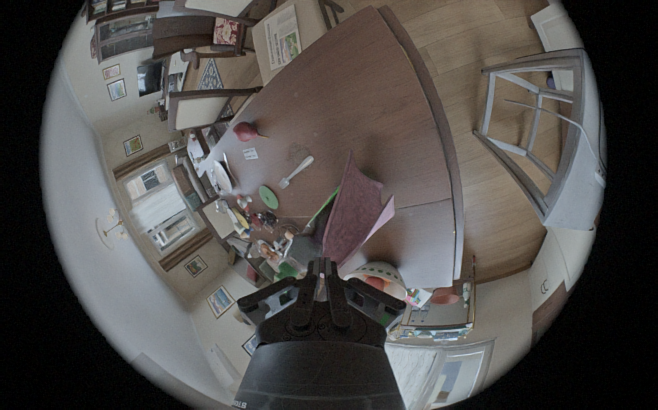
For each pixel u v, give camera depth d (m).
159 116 2.855
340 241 0.215
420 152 0.283
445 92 0.739
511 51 0.363
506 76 0.400
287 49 0.628
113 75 0.912
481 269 0.882
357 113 0.321
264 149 0.518
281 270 0.195
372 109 0.303
